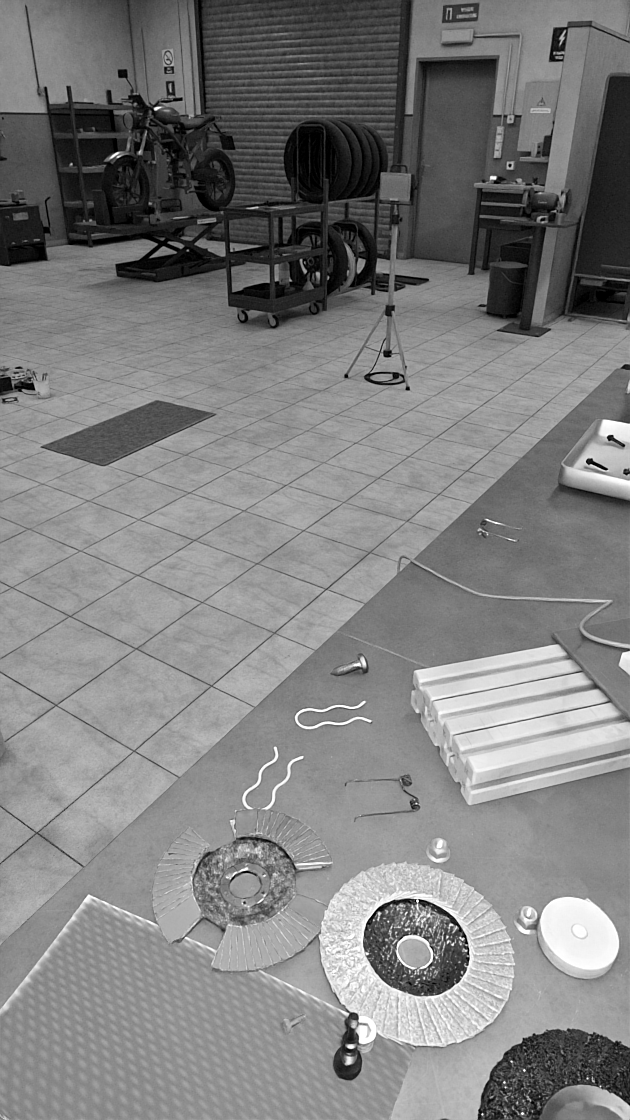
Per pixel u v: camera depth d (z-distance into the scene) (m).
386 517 2.912
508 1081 0.391
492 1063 0.407
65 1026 0.420
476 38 7.224
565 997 0.439
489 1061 0.408
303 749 0.615
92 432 3.670
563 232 5.546
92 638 2.206
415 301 6.569
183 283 7.213
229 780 0.585
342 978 0.433
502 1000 0.426
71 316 5.925
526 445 3.593
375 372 4.617
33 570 2.538
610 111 5.259
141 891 0.499
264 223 9.425
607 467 1.112
